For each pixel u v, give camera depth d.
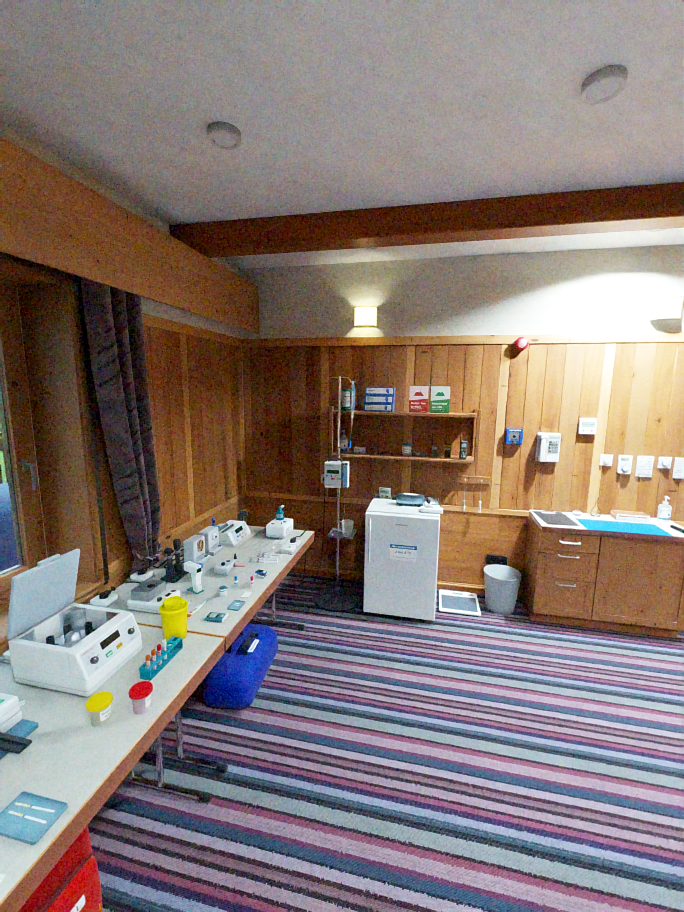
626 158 1.813
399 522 2.986
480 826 1.655
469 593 3.484
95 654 1.374
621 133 1.639
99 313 1.956
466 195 2.176
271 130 1.646
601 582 2.925
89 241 1.811
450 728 2.133
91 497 2.120
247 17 1.144
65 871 1.218
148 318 2.464
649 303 2.947
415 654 2.726
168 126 1.628
